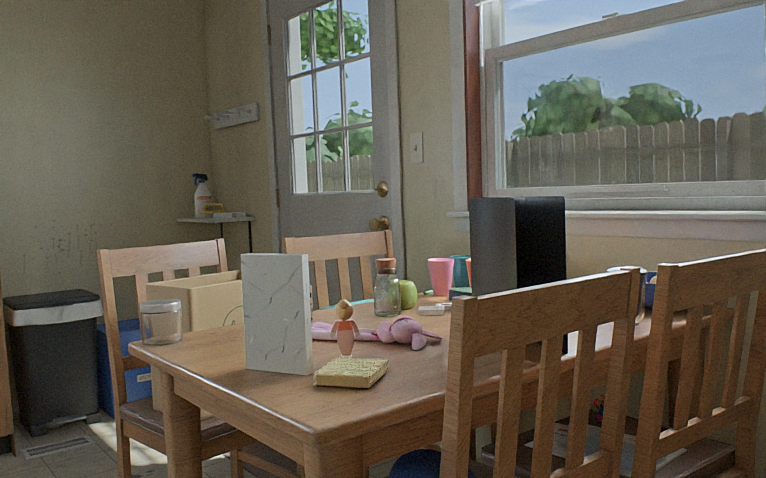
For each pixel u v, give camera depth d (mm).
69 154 3457
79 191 3493
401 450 1058
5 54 3257
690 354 1236
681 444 1267
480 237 1380
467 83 2282
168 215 3781
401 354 1275
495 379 1104
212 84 3843
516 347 959
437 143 2416
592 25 1966
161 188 3752
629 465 1392
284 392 1064
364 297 2348
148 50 3684
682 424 1263
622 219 1850
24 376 3047
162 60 3733
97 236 3555
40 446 2926
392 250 2419
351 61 2814
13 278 3318
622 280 1100
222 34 3696
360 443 1001
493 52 2270
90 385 3212
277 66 3262
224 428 1781
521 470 1435
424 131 2466
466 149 2306
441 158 2405
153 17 3694
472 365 894
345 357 1176
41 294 3274
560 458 1464
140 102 3667
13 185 3303
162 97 3740
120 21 3588
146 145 3694
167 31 3744
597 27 1953
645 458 1198
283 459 2684
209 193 3773
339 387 1078
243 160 3617
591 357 1087
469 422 907
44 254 3401
